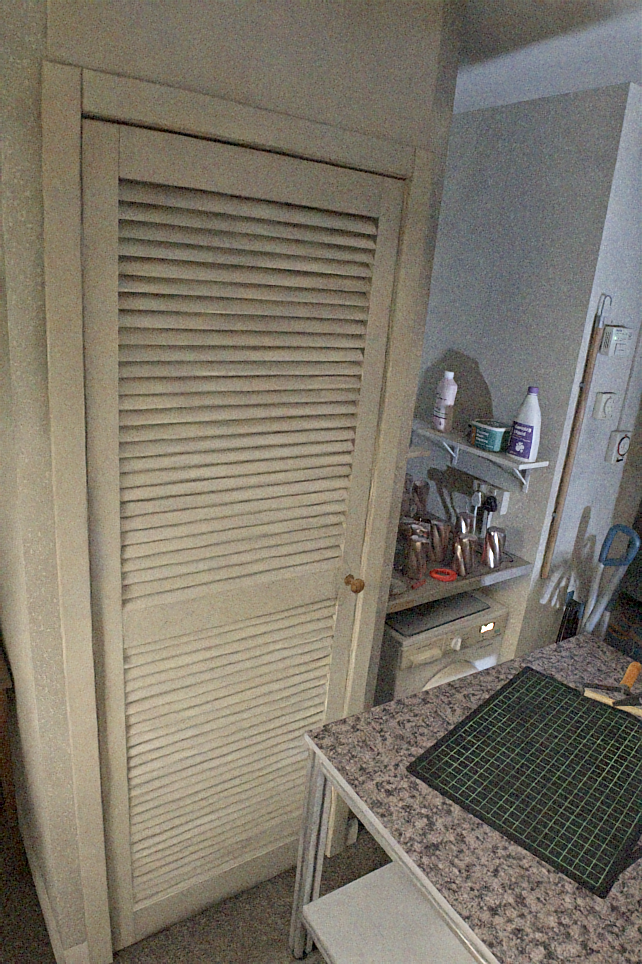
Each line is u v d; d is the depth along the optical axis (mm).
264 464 1409
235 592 1464
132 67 997
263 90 1127
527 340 2068
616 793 1326
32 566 1185
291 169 1211
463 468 2374
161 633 1386
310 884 1563
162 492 1285
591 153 1795
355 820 2035
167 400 1233
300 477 1467
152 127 1057
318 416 1459
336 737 1438
